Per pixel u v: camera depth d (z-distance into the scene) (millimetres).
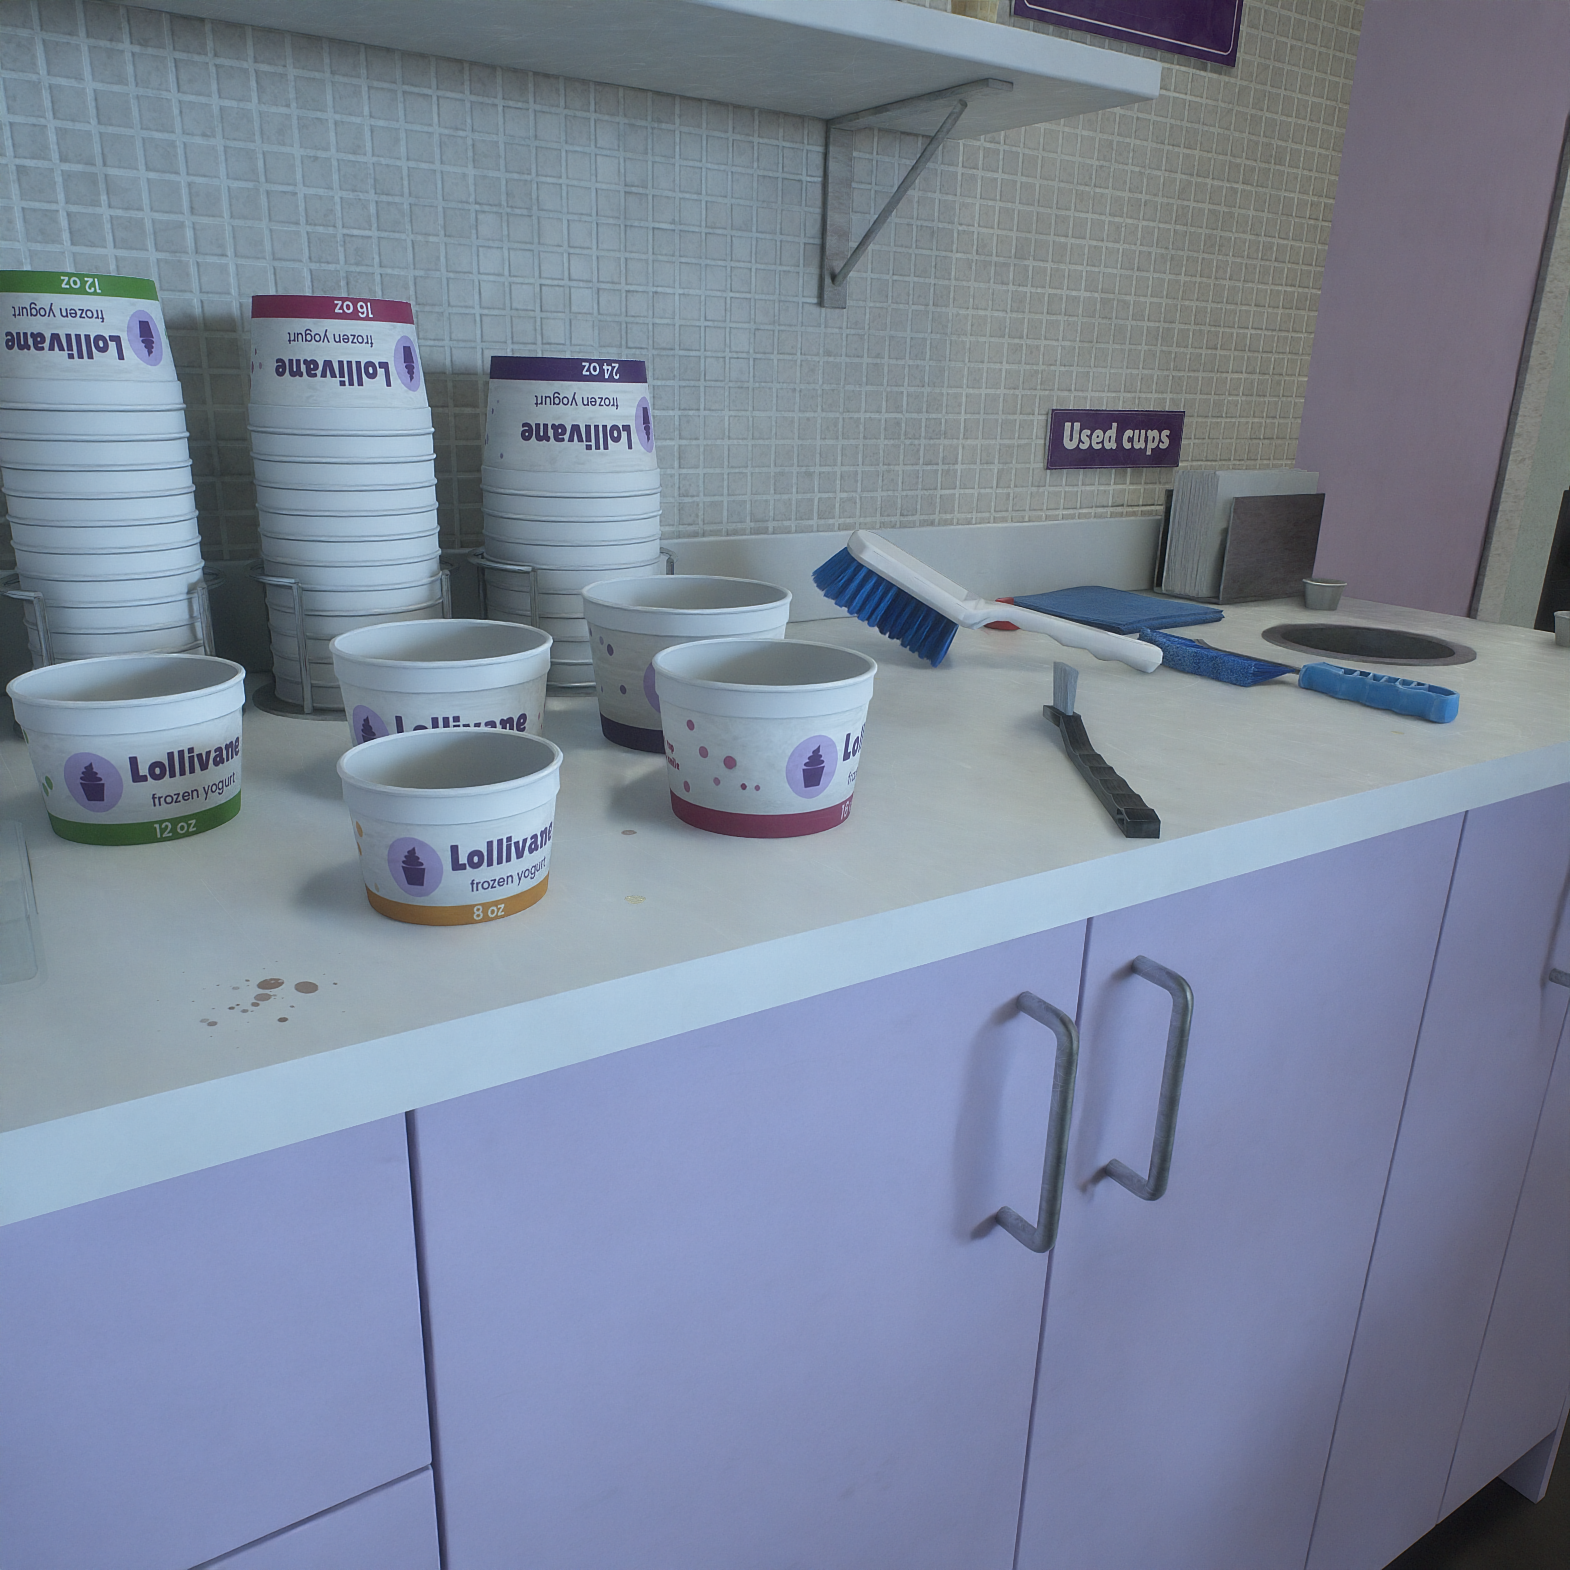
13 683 563
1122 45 1168
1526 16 1476
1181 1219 763
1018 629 1126
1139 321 1277
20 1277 393
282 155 822
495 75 879
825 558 1124
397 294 884
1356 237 1422
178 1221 416
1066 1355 736
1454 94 1445
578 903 518
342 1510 485
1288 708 873
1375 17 1339
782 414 1080
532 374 805
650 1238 532
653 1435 566
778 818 593
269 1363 449
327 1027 415
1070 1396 751
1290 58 1288
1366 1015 818
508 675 612
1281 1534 977
